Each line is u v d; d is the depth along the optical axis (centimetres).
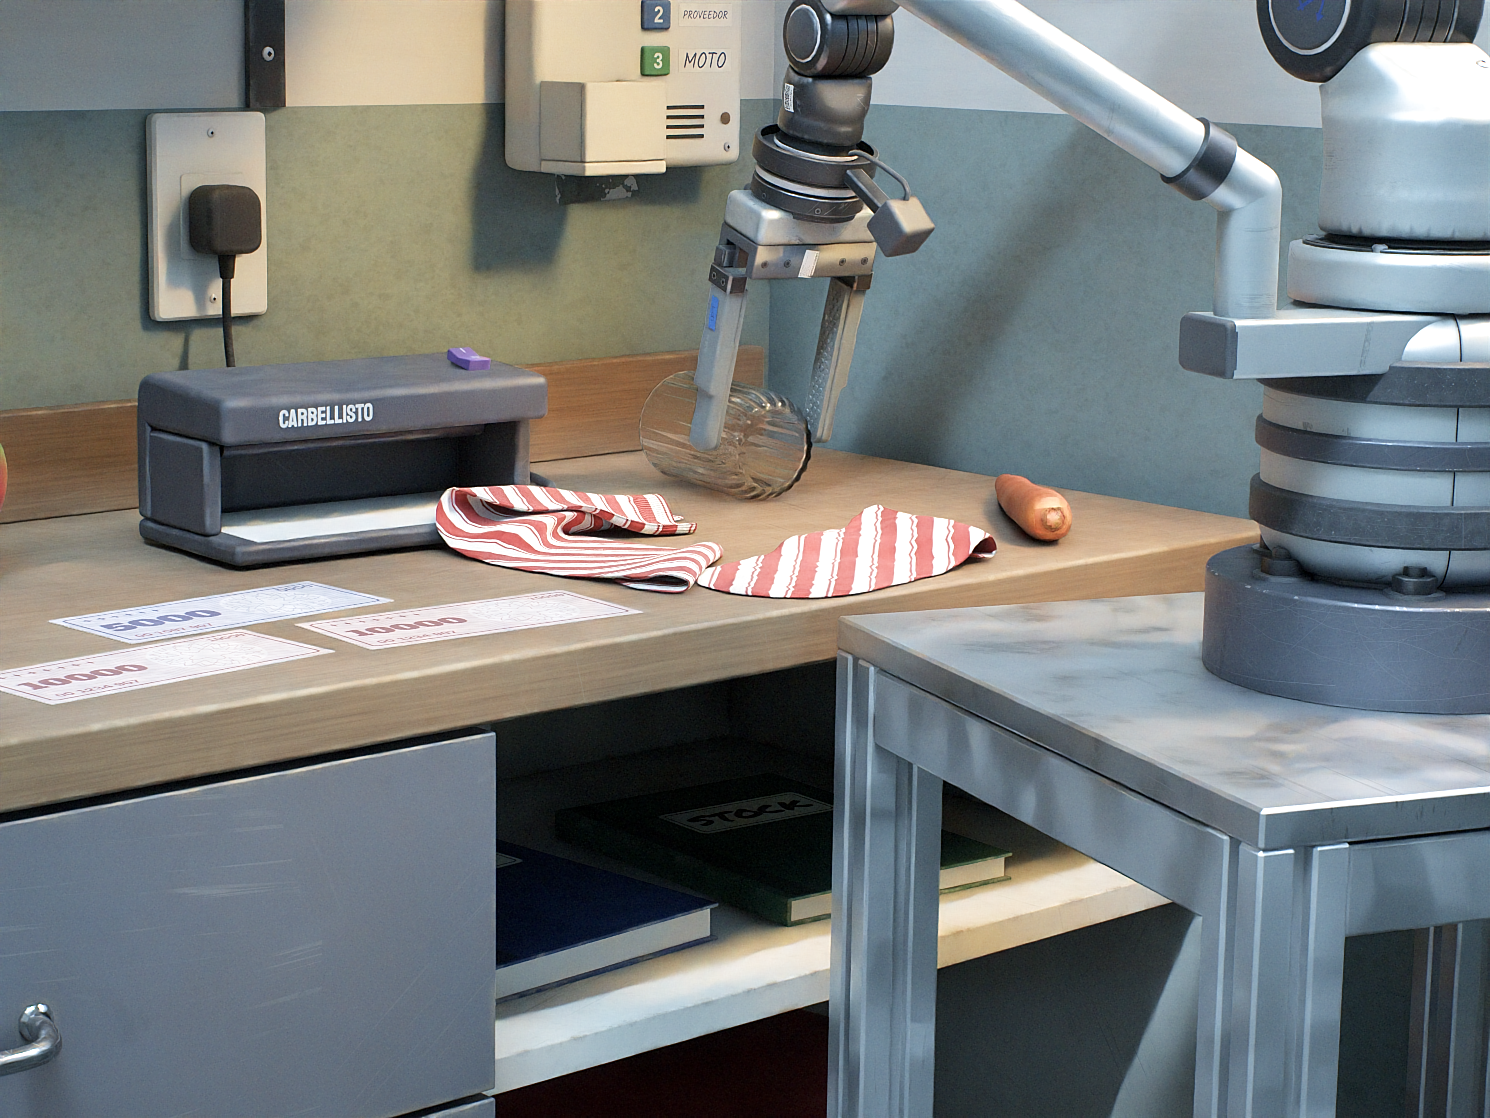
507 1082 146.5
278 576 155.8
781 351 207.4
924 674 141.7
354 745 133.2
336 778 133.1
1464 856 120.0
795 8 170.0
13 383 170.4
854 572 157.5
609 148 186.0
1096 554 165.5
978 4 122.4
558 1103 168.5
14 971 123.7
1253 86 176.5
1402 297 131.8
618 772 199.1
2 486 151.6
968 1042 196.3
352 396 160.3
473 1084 140.7
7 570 156.2
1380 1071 177.6
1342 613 132.0
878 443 201.7
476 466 172.7
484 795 138.7
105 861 125.8
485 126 189.7
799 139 171.4
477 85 188.9
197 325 177.9
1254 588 135.0
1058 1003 190.2
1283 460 136.1
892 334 199.7
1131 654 142.6
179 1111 130.0
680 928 162.7
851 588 153.9
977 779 137.8
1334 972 118.3
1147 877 124.4
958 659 141.0
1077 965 188.7
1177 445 183.5
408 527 162.5
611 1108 167.9
